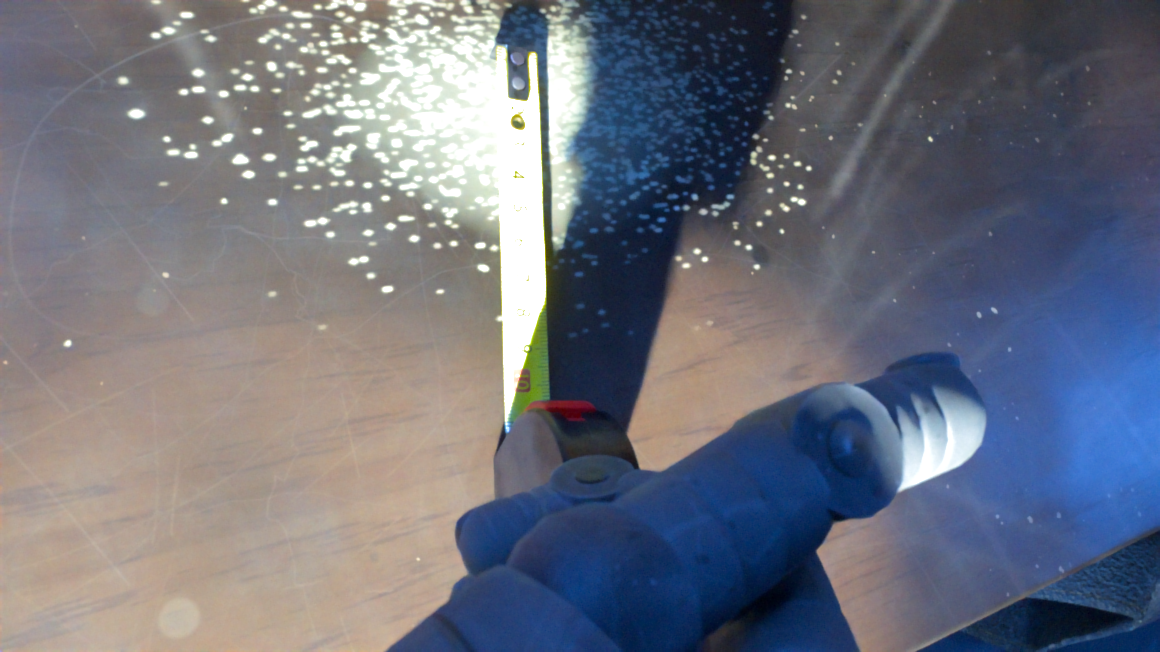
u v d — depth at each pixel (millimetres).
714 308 264
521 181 240
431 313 226
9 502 178
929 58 336
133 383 193
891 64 326
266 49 226
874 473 103
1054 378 320
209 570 190
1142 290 356
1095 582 420
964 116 336
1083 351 330
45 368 186
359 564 203
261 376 205
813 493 97
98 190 200
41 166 196
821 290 283
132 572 184
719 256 269
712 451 99
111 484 186
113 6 212
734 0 300
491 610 81
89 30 208
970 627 501
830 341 279
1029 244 333
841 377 277
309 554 199
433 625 82
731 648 100
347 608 200
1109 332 340
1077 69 377
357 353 216
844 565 260
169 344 198
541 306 233
